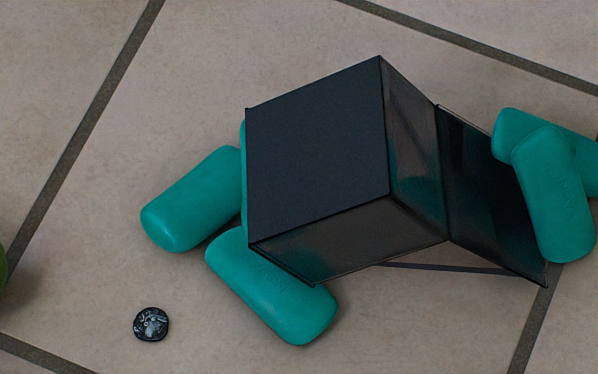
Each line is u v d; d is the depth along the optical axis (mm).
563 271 935
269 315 896
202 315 915
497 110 987
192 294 921
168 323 909
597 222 951
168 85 990
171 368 898
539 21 1021
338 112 852
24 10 1014
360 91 849
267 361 902
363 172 822
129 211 946
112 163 962
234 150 946
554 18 1022
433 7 1024
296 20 1016
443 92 993
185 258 932
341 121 848
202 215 922
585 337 914
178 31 1010
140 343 905
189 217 919
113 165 961
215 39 1007
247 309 917
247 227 893
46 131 971
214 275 927
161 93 987
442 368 903
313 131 858
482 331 914
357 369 901
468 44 1013
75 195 951
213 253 914
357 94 850
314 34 1011
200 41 1006
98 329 909
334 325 914
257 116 891
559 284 930
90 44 1003
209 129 975
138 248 935
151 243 936
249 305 904
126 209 947
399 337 911
